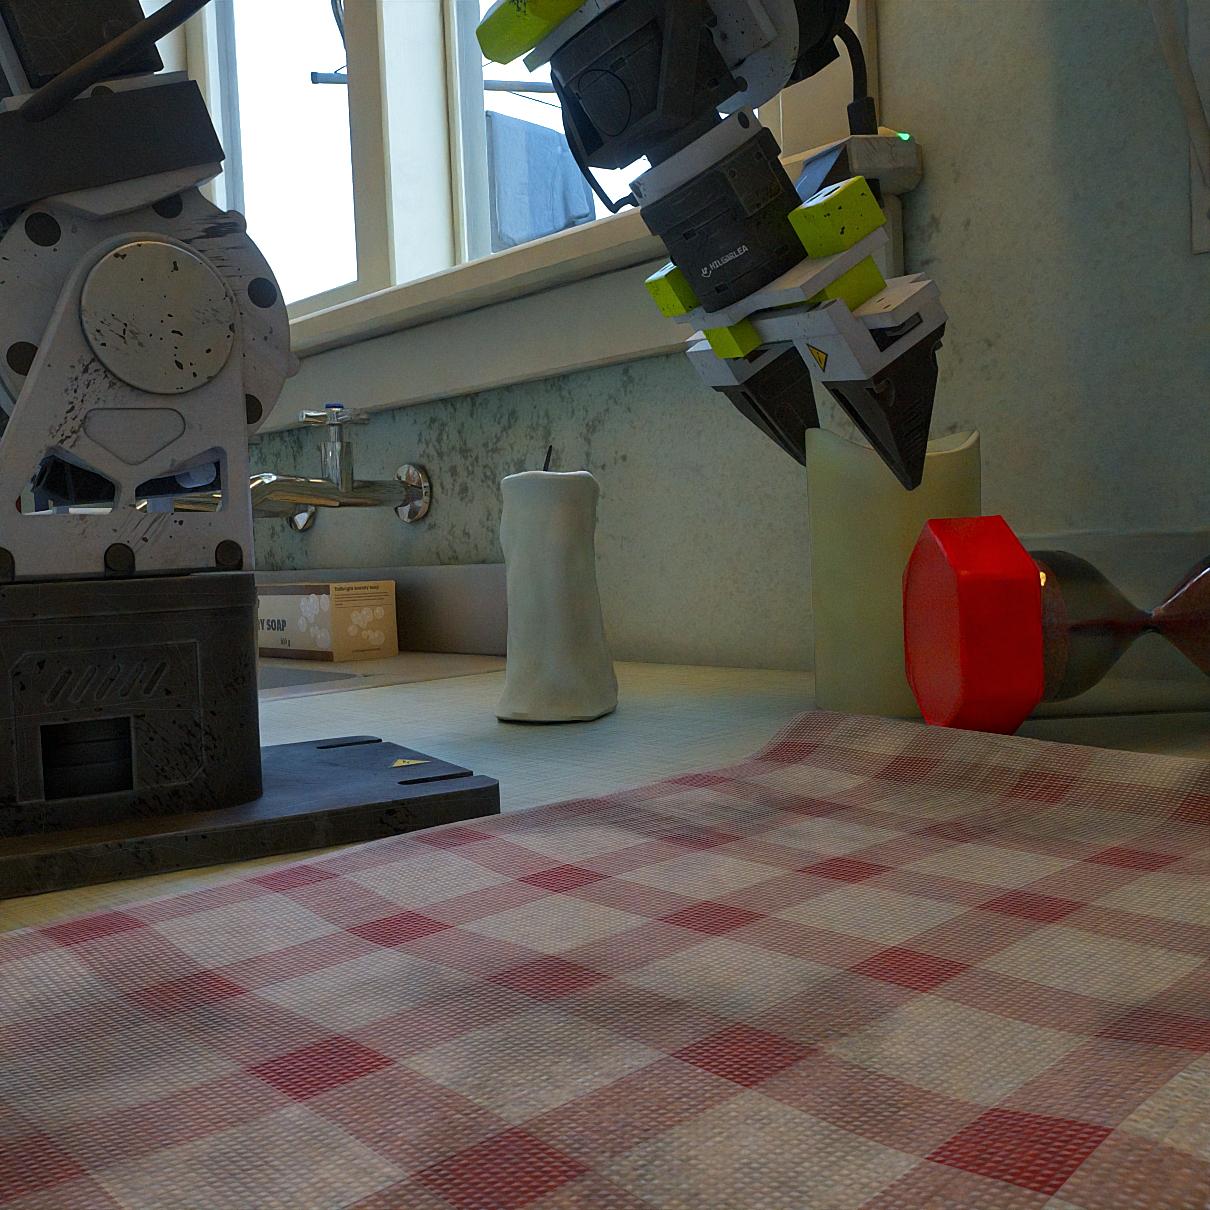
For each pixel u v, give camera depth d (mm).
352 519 1069
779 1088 160
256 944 228
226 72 1412
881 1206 130
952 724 432
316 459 1106
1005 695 413
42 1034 189
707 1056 171
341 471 937
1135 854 266
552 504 546
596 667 553
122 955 222
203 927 236
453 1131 152
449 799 346
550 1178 140
